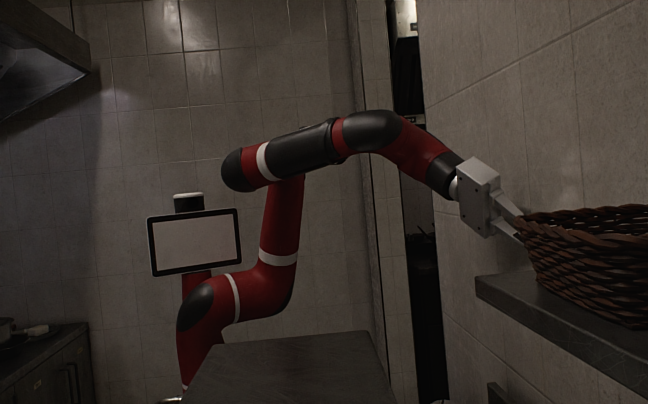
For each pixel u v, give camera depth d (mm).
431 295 3375
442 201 1720
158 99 3444
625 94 761
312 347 1139
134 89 3435
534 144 1051
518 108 1107
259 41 3466
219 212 1710
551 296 561
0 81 3197
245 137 3480
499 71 1184
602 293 456
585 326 453
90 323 3464
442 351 3366
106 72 3423
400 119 1162
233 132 3475
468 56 1365
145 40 3429
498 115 1212
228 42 3456
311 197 3513
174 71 3444
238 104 3471
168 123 3452
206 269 1690
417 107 4026
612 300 444
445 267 1758
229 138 3475
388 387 892
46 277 3442
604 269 440
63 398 3012
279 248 1615
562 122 939
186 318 1597
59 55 2787
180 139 3459
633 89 742
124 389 3488
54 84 3213
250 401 884
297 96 3489
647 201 735
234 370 1041
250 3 3456
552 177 992
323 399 864
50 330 3278
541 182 1037
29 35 2437
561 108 937
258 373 1012
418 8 1786
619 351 395
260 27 3464
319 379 953
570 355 988
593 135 849
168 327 3491
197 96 3456
